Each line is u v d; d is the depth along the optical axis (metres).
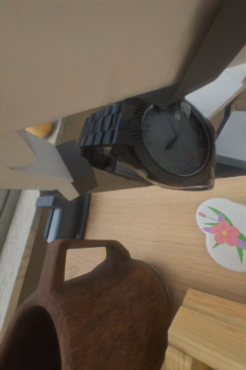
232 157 0.712
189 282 0.194
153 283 0.163
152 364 0.116
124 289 0.137
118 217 0.299
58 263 0.115
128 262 0.179
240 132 0.725
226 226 0.153
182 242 0.214
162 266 0.220
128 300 0.129
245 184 0.191
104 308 0.110
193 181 0.050
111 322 0.105
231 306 0.143
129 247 0.263
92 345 0.087
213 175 0.062
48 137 0.499
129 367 0.097
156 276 0.186
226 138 0.755
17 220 0.433
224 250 0.149
